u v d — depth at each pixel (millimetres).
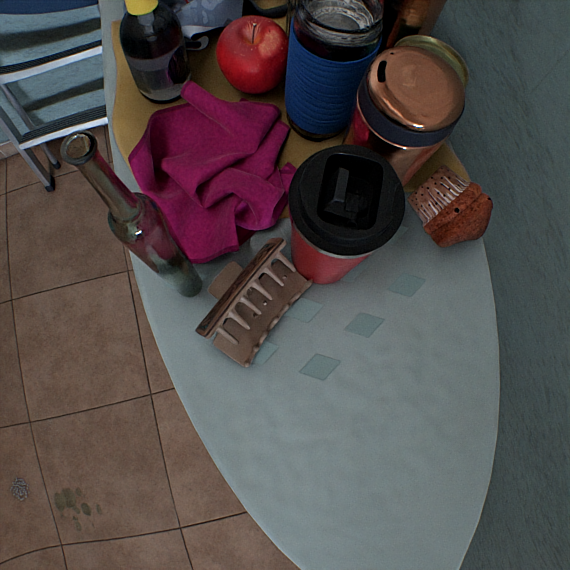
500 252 485
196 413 376
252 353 383
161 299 397
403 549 358
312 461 372
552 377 434
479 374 396
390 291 410
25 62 915
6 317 1246
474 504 369
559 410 427
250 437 374
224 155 409
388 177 279
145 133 380
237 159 408
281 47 389
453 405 388
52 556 1096
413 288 411
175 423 1206
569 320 389
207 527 1148
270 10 460
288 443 374
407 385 391
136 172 374
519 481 534
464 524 364
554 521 459
